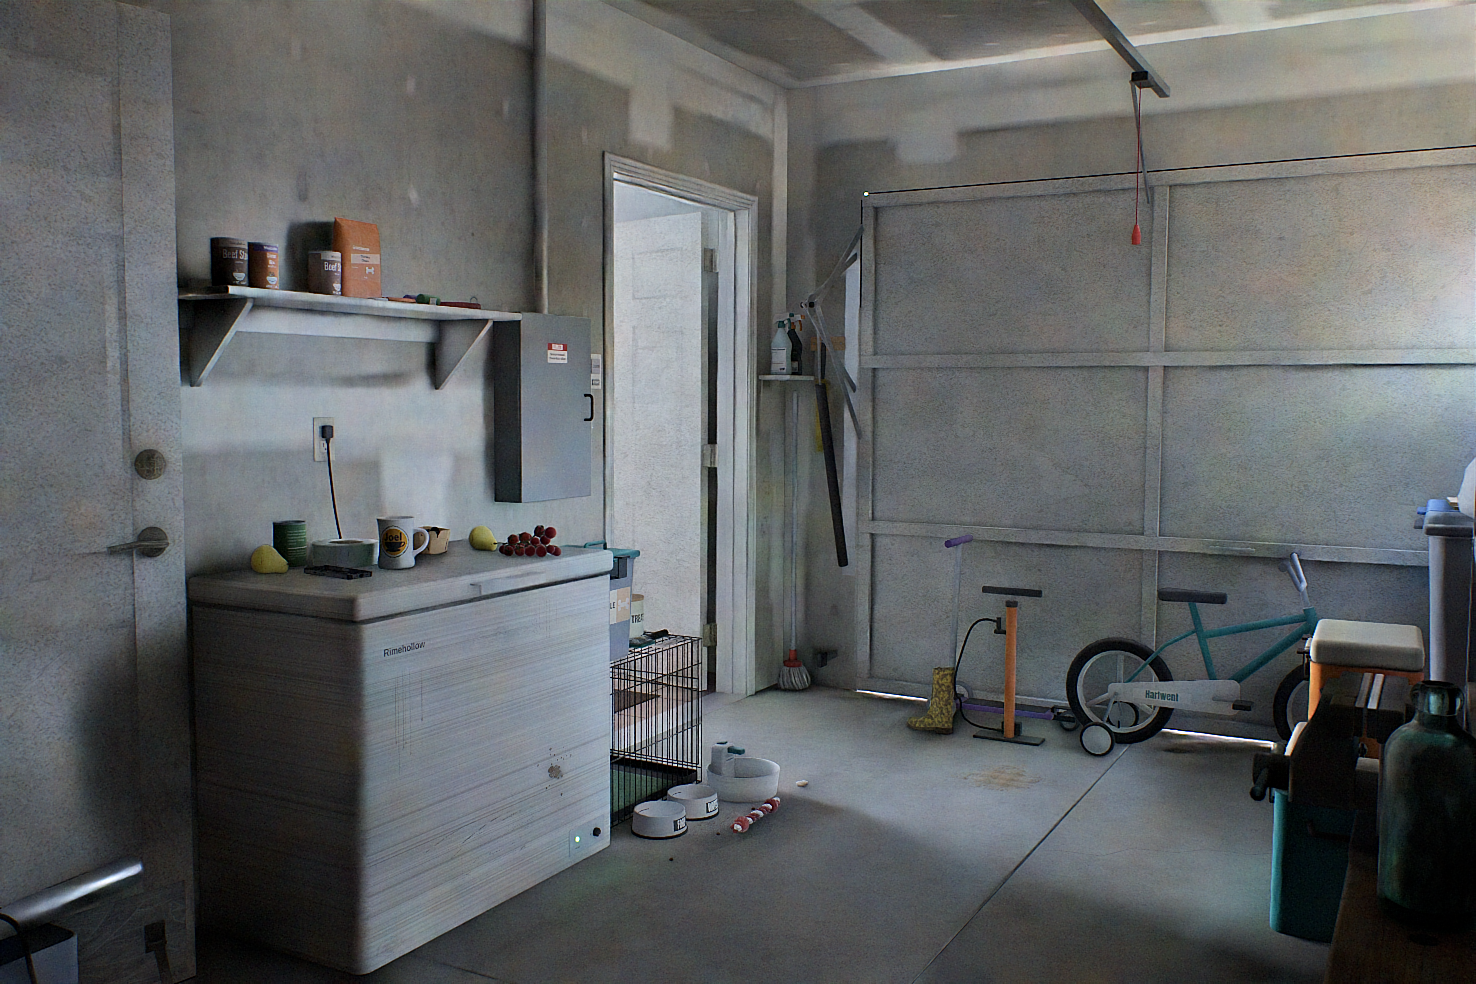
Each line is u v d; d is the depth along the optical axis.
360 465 3.427
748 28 4.610
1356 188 4.462
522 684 3.135
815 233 5.494
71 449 2.488
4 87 2.360
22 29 2.378
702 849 3.566
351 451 3.397
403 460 3.568
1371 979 0.799
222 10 2.987
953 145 5.172
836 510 5.366
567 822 3.323
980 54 4.939
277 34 3.129
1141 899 3.227
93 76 2.490
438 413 3.683
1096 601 4.992
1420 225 4.375
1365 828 1.040
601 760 3.448
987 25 4.556
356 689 2.665
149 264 2.589
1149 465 4.834
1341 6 4.314
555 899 3.205
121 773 2.600
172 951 2.701
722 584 5.424
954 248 5.181
